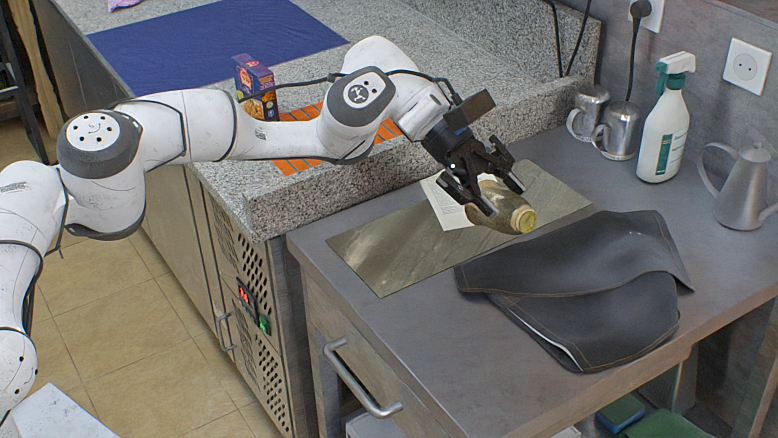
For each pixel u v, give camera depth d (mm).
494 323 1379
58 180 1168
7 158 3461
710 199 1631
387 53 1345
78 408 1385
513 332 1361
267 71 1838
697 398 1992
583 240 1503
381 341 1359
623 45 1807
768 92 1538
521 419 1220
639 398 1960
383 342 1354
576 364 1297
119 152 1124
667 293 1364
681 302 1404
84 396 2417
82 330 2635
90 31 2358
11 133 3622
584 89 1771
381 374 1416
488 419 1222
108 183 1143
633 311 1360
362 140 1348
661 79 1556
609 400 1461
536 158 1767
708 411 1923
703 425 1892
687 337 1357
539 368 1297
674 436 1858
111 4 2457
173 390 2424
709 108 1667
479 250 1527
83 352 2558
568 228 1514
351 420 1834
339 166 1631
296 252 1574
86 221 1205
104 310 2706
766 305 1714
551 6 1891
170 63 2178
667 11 1674
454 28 2259
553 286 1431
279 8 2440
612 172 1716
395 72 1326
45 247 1136
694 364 1858
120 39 2306
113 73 2182
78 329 2639
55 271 2870
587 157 1764
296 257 1584
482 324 1378
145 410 2368
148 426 2323
